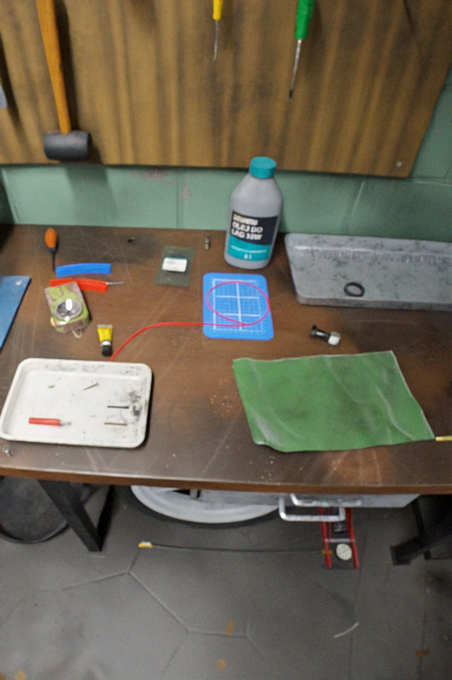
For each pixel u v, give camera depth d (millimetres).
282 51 679
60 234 978
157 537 1287
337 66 689
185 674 1028
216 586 1187
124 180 912
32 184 931
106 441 619
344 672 1013
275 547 1262
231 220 820
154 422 641
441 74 676
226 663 1045
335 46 664
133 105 769
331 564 1211
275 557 1241
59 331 764
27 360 693
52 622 1114
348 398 660
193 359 724
